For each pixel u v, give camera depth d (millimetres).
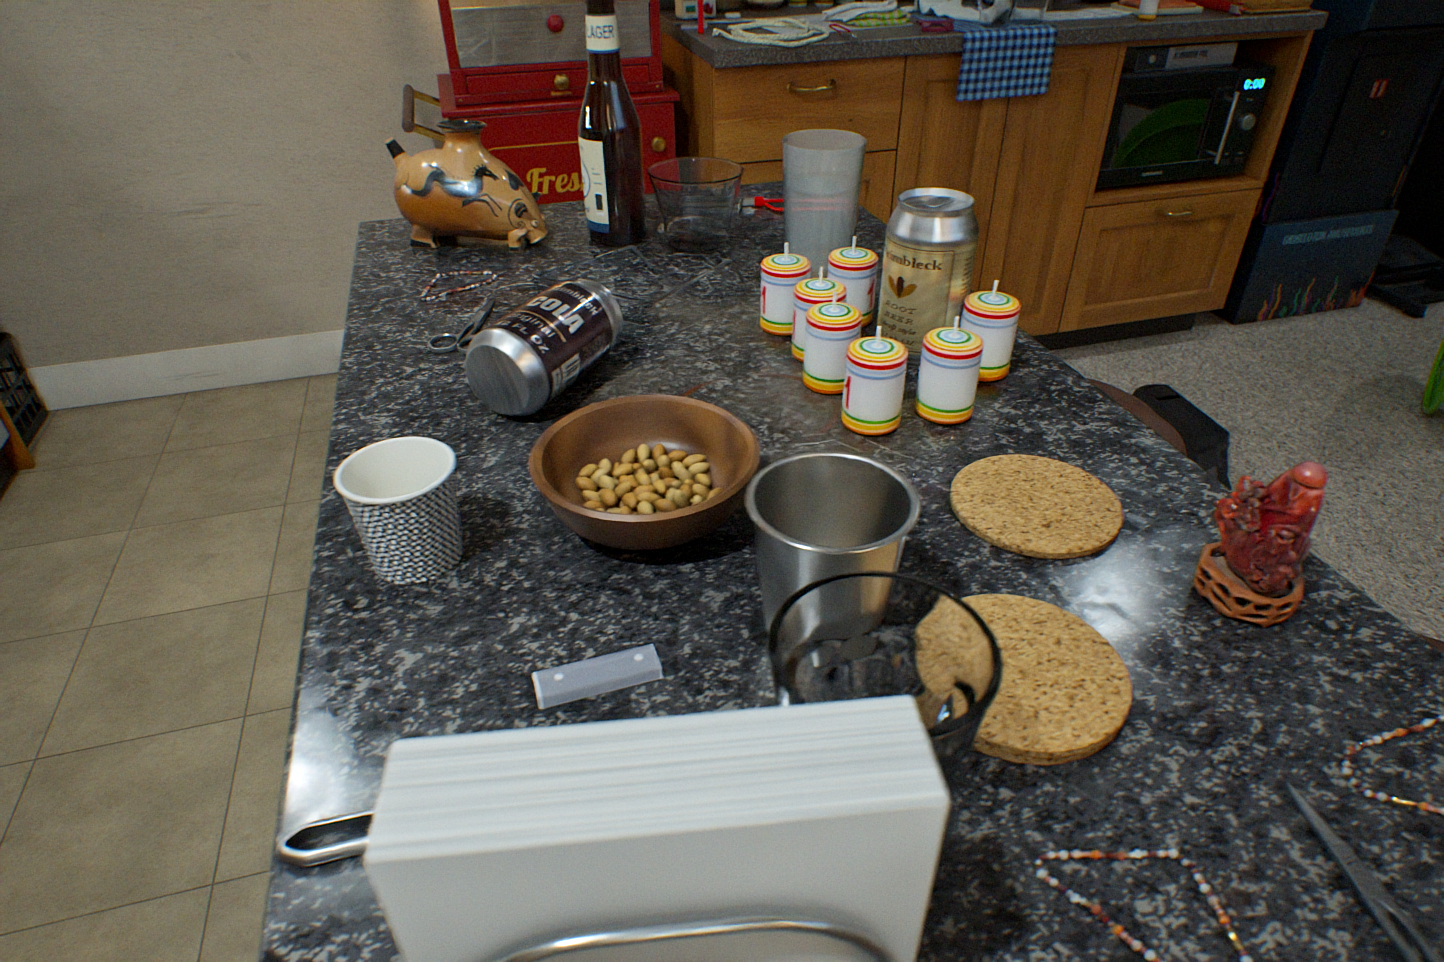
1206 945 327
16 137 2138
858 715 253
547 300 643
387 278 855
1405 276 3061
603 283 839
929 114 2117
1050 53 2075
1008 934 331
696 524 482
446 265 880
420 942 241
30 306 2346
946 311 664
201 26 2120
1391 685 427
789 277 710
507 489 567
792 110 2016
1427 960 319
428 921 235
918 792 232
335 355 2625
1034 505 537
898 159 2151
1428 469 2184
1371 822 367
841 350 639
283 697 1625
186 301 2445
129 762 1511
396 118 2342
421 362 712
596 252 905
